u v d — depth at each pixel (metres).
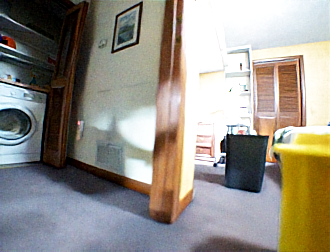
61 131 1.314
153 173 0.696
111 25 1.393
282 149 0.352
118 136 1.170
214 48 2.260
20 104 1.294
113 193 0.934
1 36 1.375
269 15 1.988
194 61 0.898
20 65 1.705
